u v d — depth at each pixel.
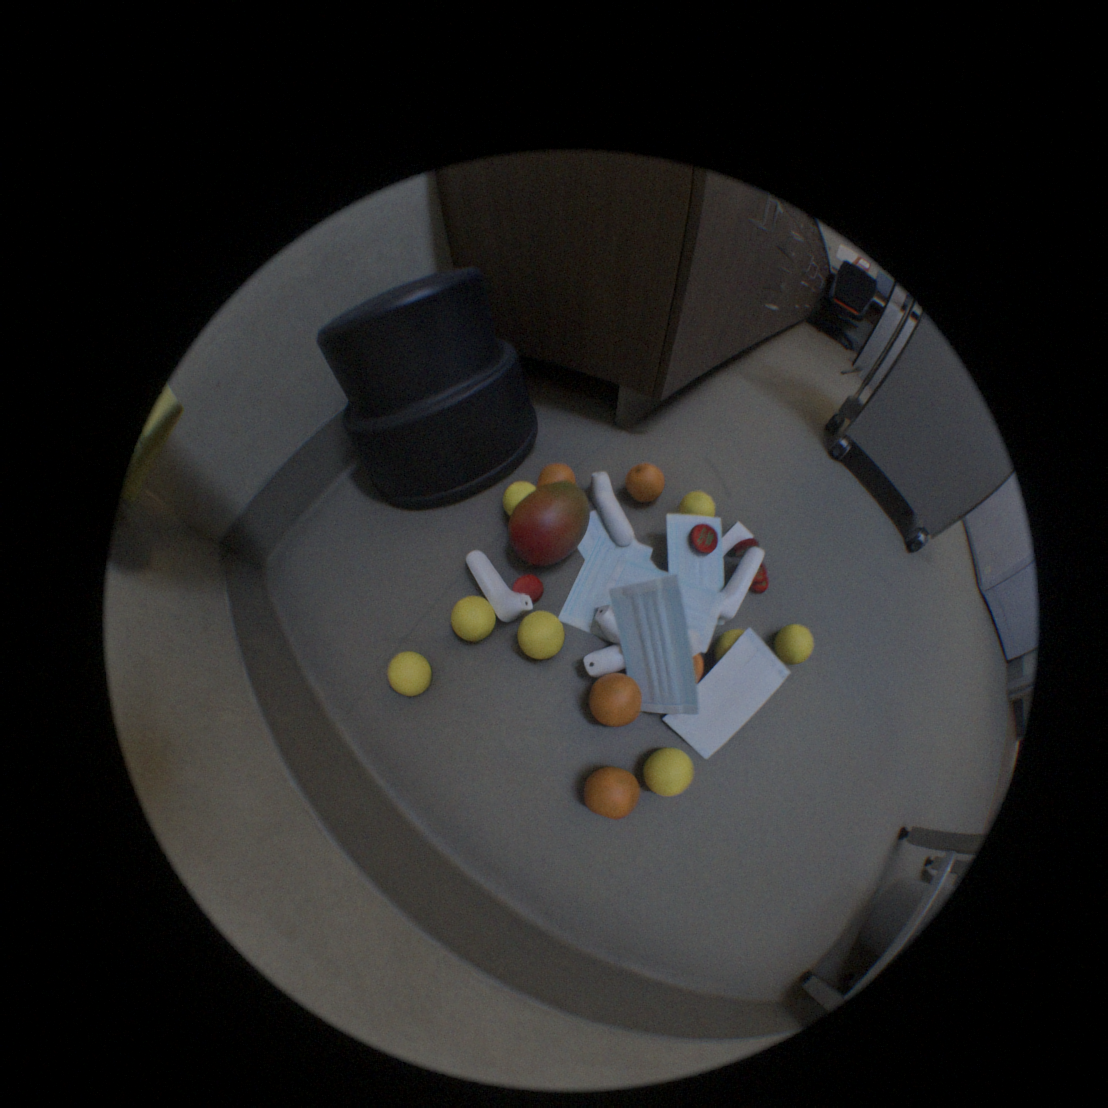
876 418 0.374
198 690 0.148
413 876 0.236
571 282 0.299
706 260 0.187
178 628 0.149
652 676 0.349
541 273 0.299
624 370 0.429
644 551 0.449
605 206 0.133
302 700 0.336
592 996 0.168
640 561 0.445
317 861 0.155
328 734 0.336
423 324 0.220
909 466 0.361
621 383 0.461
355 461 0.549
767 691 0.333
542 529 0.369
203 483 0.228
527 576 0.430
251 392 0.219
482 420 0.383
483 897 0.278
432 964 0.133
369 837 0.241
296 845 0.149
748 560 0.383
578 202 0.134
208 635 0.207
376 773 0.349
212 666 0.190
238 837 0.095
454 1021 0.075
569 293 0.323
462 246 0.262
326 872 0.152
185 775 0.078
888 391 0.291
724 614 0.381
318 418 0.394
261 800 0.151
